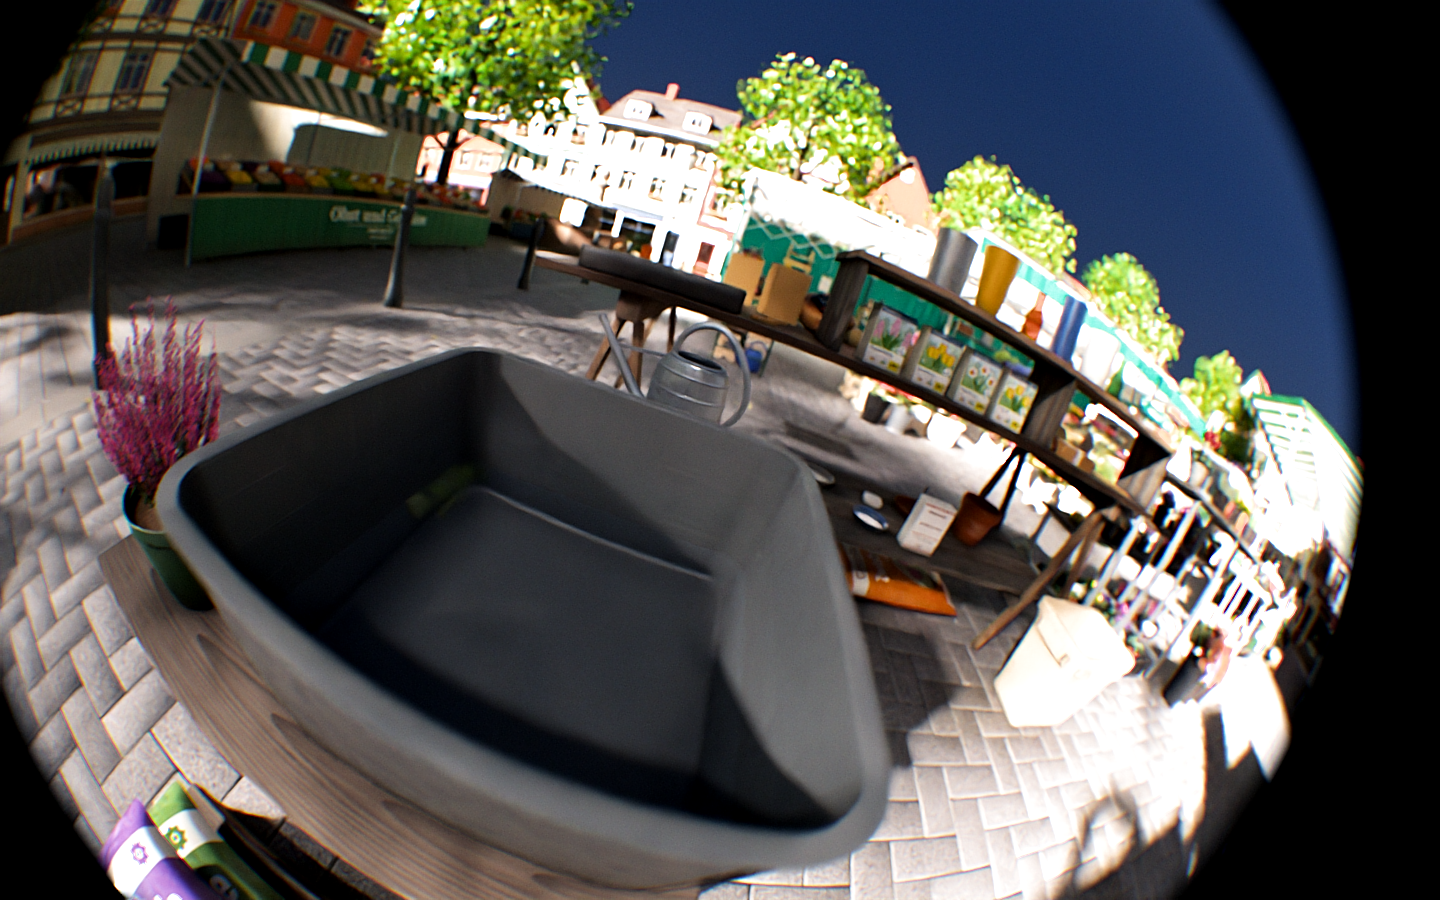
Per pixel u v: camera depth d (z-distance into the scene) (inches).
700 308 36.96
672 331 64.22
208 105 102.73
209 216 98.11
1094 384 30.77
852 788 3.93
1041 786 23.83
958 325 299.63
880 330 37.54
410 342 92.68
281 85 137.23
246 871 5.00
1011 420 37.19
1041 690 30.98
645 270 37.38
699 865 3.83
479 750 3.35
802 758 5.43
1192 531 40.61
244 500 5.98
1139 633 42.98
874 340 37.95
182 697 5.16
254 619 3.32
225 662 7.10
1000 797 23.72
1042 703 30.42
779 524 12.70
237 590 3.48
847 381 192.80
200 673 6.21
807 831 3.82
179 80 71.32
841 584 7.87
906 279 33.27
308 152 198.75
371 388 9.51
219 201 99.92
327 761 6.65
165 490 3.84
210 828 5.62
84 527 15.35
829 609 7.34
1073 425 202.22
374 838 5.46
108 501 20.16
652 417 14.23
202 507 4.84
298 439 7.35
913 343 202.62
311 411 7.61
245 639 4.65
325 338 79.29
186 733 11.68
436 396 12.63
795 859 2.84
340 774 6.54
